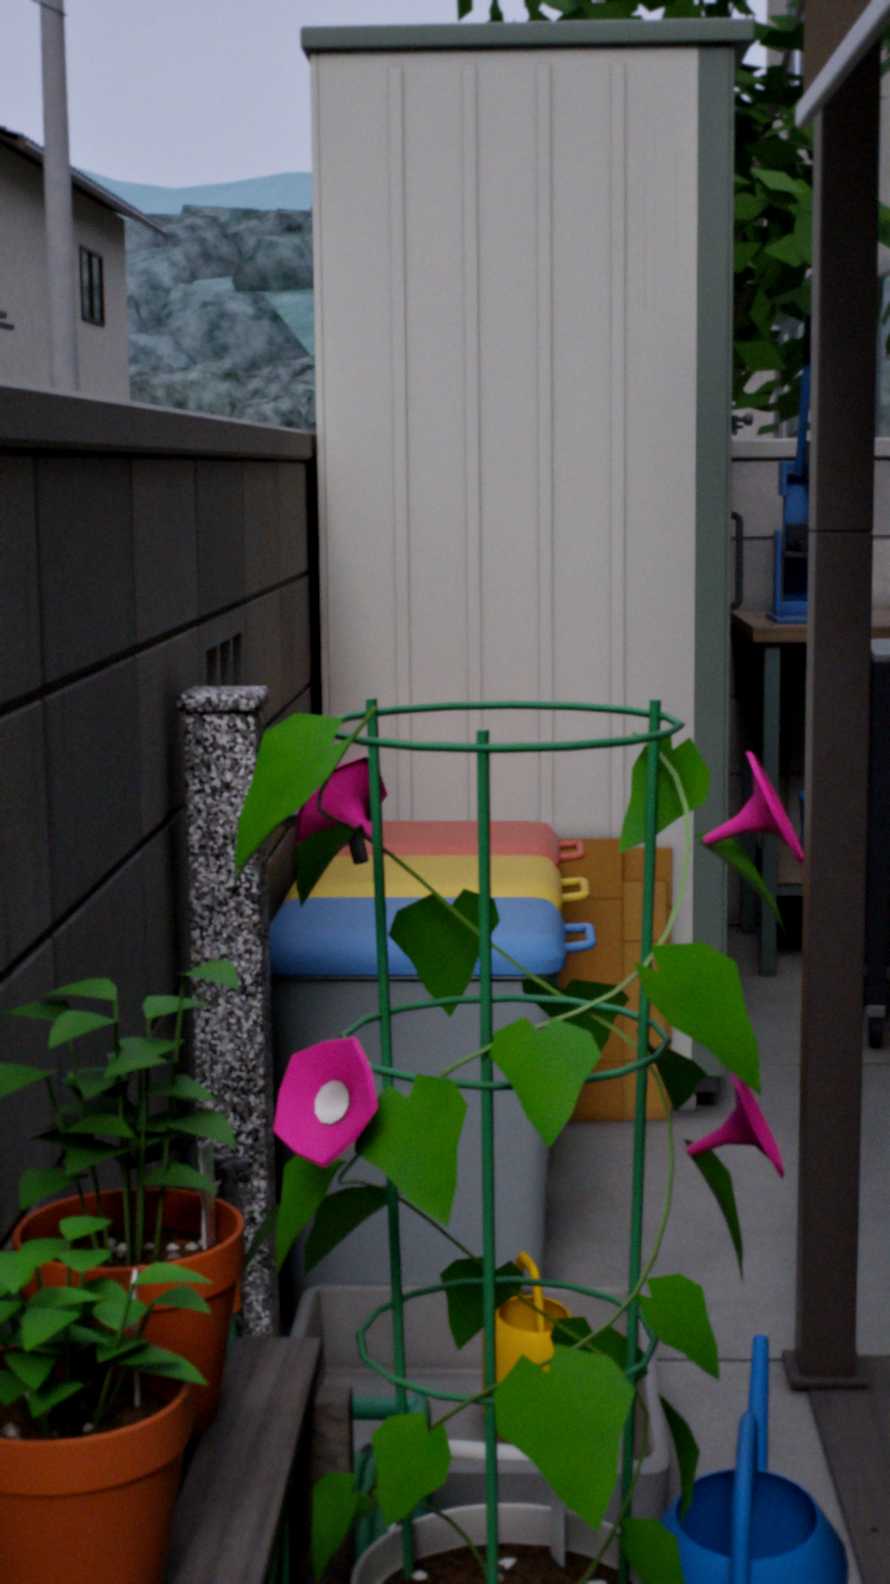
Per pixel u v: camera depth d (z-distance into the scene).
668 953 1.223
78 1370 1.144
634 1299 1.370
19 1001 1.618
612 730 3.715
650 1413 2.274
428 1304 2.632
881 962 4.203
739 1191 3.405
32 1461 1.067
